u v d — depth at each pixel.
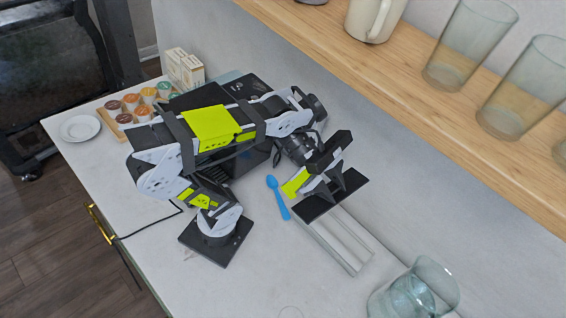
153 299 1.537
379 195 0.819
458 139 0.384
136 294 1.539
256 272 0.795
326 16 0.524
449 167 0.636
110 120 1.018
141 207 0.855
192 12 1.053
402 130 0.675
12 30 1.392
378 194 0.820
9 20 1.431
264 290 0.771
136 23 2.398
